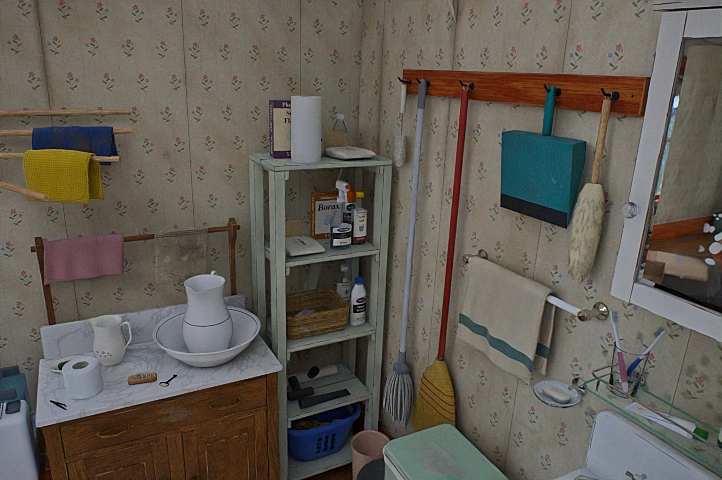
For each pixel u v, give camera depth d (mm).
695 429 1051
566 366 1458
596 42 1258
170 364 1927
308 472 2314
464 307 1705
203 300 1862
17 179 1787
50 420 1602
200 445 1904
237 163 2135
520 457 1664
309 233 2383
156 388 1780
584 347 1396
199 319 1874
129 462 1791
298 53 2124
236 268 2264
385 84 2109
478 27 1607
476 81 1614
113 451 1747
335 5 2138
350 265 2396
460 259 1819
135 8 1808
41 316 1947
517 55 1483
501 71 1545
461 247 1806
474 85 1624
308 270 2435
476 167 1691
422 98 1819
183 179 2052
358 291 2228
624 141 1225
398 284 2201
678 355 1168
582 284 1379
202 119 2021
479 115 1650
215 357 1826
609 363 1332
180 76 1940
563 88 1335
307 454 2350
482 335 1647
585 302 1377
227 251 2223
